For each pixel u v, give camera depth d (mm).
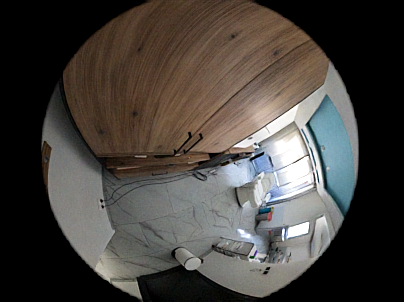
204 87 257
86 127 157
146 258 547
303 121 1437
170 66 158
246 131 726
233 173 2654
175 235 1050
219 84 255
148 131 375
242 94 317
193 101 305
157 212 1110
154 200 1177
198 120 424
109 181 852
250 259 609
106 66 65
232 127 589
